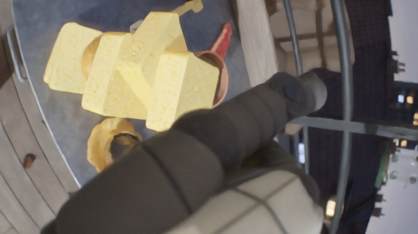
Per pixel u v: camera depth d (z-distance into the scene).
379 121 0.607
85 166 0.339
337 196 0.827
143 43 0.220
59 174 1.037
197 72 0.269
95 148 0.344
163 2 0.412
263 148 0.076
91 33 0.268
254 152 0.069
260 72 0.604
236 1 0.542
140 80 0.226
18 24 0.226
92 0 0.309
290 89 0.076
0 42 0.711
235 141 0.058
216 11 0.522
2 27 0.700
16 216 0.822
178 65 0.233
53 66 0.250
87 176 0.342
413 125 0.513
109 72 0.214
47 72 0.255
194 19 0.475
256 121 0.065
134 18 0.374
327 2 0.971
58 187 1.032
